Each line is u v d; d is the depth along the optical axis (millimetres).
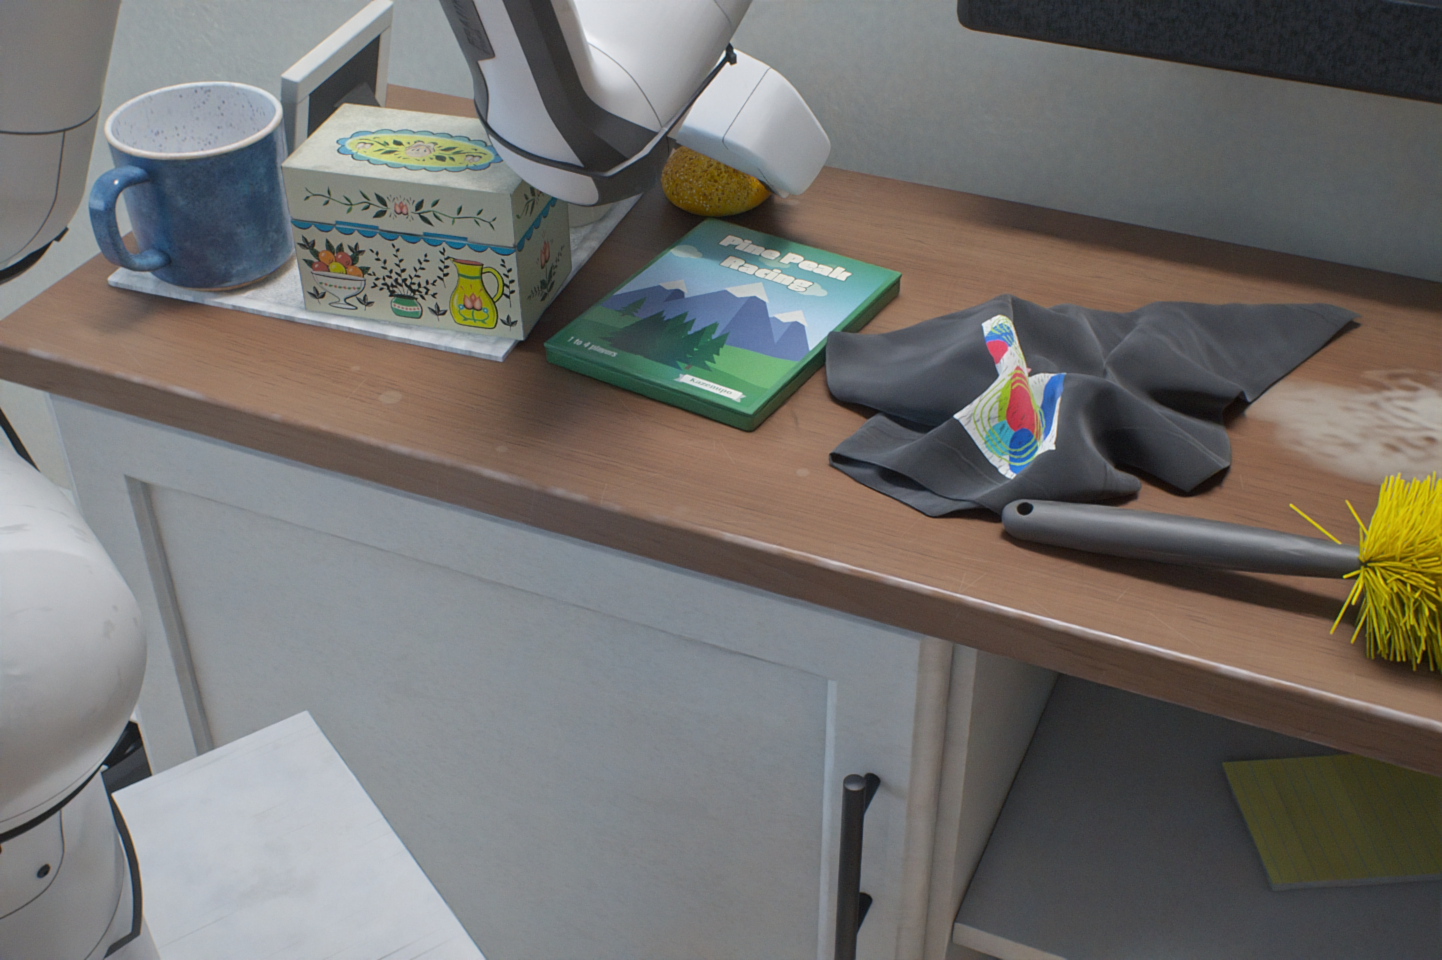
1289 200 1124
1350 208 1110
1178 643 803
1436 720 763
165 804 906
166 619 1134
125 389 994
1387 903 1038
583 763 1053
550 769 1070
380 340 1015
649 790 1042
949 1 1142
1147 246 1095
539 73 796
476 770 1101
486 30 782
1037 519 850
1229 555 816
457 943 834
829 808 974
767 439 934
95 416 1043
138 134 1052
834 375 964
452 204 964
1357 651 798
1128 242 1099
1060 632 816
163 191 1000
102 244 992
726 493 896
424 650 1055
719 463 917
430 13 1313
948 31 1153
